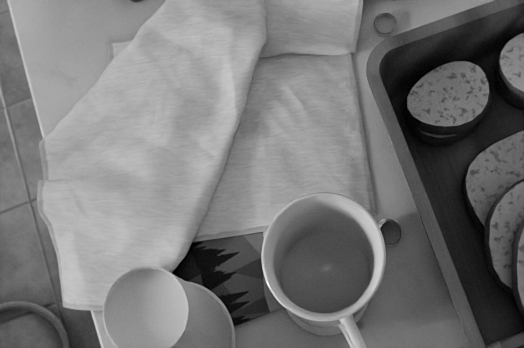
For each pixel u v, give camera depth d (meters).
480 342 0.763
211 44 0.906
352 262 0.817
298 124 0.890
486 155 0.858
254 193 0.872
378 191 0.872
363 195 0.869
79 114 0.895
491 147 0.861
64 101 0.911
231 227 0.863
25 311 1.608
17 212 1.661
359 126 0.890
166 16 0.919
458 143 0.879
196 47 0.909
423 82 0.863
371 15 0.925
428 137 0.865
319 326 0.782
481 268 0.842
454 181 0.868
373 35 0.919
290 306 0.718
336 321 0.760
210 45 0.907
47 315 1.591
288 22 0.922
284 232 0.753
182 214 0.853
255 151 0.884
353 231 0.777
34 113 1.716
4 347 1.590
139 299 0.741
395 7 0.927
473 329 0.766
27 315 1.605
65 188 0.862
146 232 0.855
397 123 0.825
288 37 0.913
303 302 0.812
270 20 0.924
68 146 0.890
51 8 0.942
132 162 0.884
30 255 1.637
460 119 0.850
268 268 0.727
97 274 0.857
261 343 0.835
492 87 0.896
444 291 0.843
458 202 0.862
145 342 0.732
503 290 0.834
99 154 0.891
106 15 0.937
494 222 0.820
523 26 0.885
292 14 0.925
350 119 0.893
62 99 0.911
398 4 0.928
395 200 0.869
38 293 1.616
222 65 0.900
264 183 0.874
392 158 0.881
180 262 0.857
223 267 0.854
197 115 0.893
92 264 0.860
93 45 0.927
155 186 0.867
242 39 0.901
